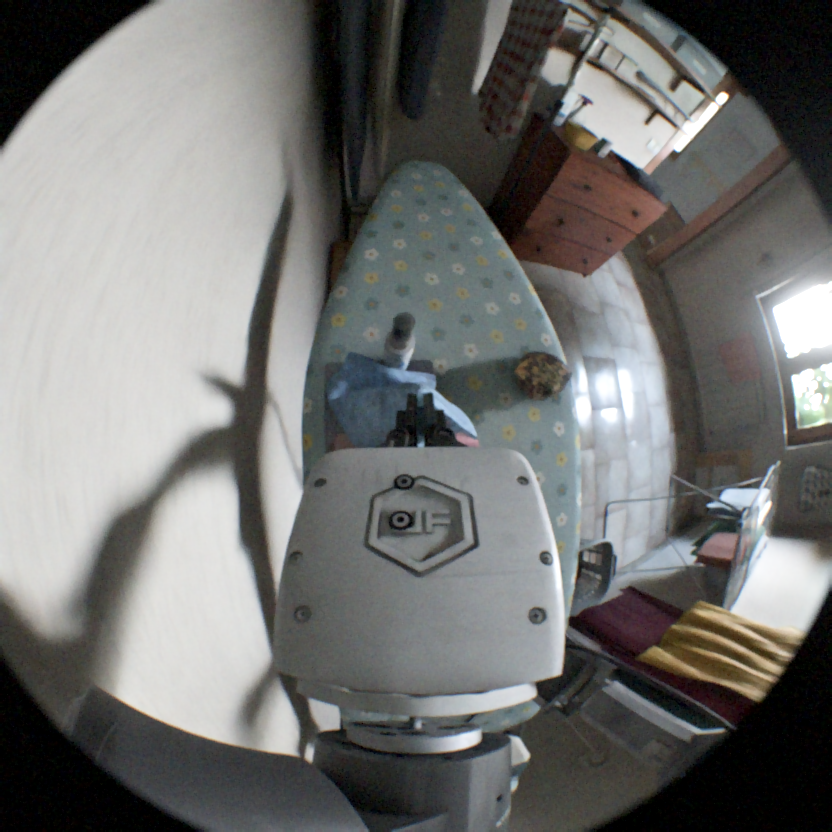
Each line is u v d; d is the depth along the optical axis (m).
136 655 0.065
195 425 0.218
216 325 0.255
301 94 0.326
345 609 0.060
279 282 0.460
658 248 1.454
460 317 0.351
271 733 0.149
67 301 0.064
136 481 0.130
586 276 1.462
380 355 0.333
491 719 0.241
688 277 1.317
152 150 0.084
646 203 0.687
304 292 0.660
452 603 0.060
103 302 0.095
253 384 0.367
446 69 0.512
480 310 0.356
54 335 0.059
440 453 0.114
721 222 0.684
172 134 0.093
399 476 0.104
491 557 0.071
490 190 1.264
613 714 0.068
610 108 0.454
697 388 1.420
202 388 0.233
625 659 0.372
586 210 0.887
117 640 0.058
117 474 0.112
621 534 1.208
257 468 0.365
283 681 0.260
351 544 0.079
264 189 0.318
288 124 0.326
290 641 0.052
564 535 0.314
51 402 0.060
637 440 1.323
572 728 0.266
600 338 1.411
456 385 0.335
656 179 1.205
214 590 0.195
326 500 0.096
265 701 0.186
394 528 0.083
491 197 1.321
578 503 0.325
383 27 0.188
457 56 0.434
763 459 0.650
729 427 1.053
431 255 0.366
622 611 0.612
